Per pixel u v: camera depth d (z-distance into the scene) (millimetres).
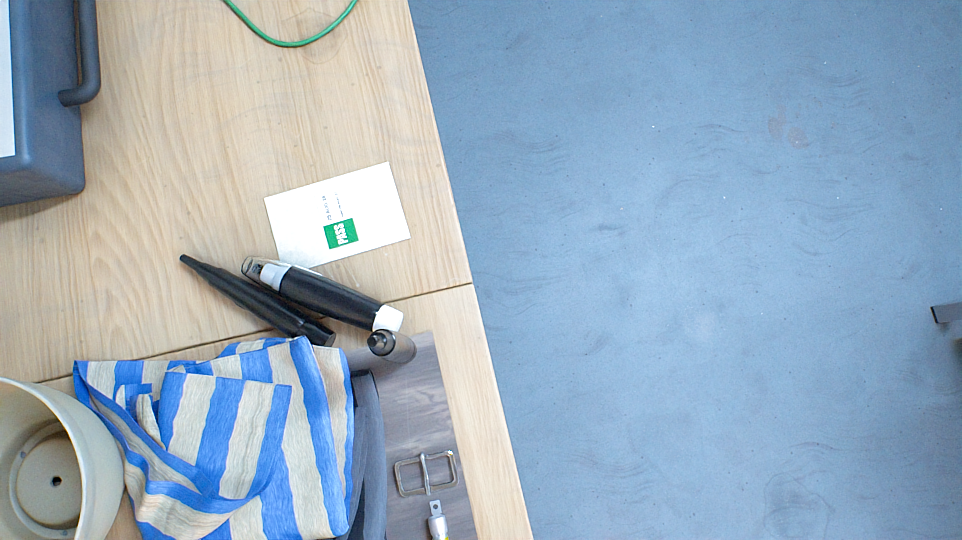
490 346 1401
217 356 502
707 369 1394
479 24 1529
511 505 485
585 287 1423
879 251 1440
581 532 1336
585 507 1345
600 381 1389
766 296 1422
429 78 1505
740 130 1487
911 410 1381
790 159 1476
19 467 474
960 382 1391
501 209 1453
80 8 513
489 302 1417
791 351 1401
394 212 522
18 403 458
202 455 460
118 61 545
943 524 1341
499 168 1469
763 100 1500
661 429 1372
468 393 499
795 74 1512
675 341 1404
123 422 469
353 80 542
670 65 1514
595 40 1524
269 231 520
